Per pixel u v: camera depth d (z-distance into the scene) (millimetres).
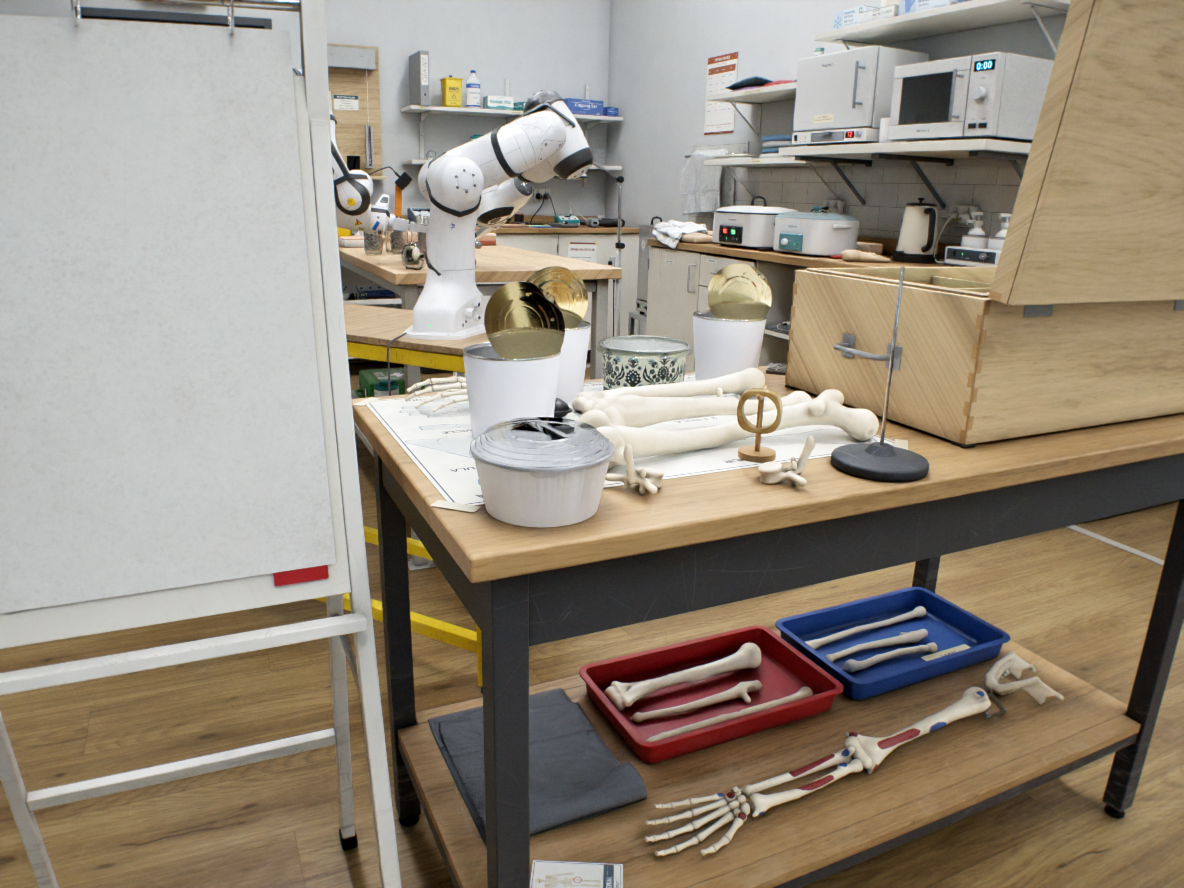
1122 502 1264
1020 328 1129
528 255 3009
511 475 820
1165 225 1114
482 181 1791
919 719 1510
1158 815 1566
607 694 1539
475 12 5293
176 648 884
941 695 1585
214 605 914
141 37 834
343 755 1368
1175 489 1322
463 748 1404
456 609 2340
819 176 3774
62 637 852
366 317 2115
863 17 3232
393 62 5170
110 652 2063
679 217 5143
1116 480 1240
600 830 1232
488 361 1057
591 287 2592
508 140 1854
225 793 1592
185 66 854
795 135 3499
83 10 4405
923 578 1960
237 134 882
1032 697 1578
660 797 1304
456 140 5466
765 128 4295
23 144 799
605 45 5711
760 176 4368
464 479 975
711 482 987
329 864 1430
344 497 966
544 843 1204
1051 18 2799
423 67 4979
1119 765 1540
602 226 5700
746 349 1445
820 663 1636
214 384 894
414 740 1426
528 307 1102
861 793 1317
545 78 5601
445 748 1406
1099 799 1614
